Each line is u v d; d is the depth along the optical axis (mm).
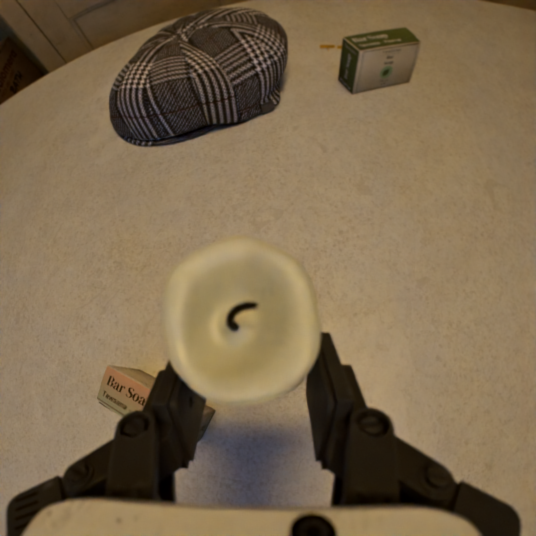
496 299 218
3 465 376
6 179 371
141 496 65
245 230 281
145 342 312
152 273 308
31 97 364
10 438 369
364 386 260
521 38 144
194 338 80
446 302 234
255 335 78
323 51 240
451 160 217
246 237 71
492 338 222
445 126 213
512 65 163
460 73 193
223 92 224
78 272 332
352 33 225
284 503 282
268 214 275
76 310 334
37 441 356
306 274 66
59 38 397
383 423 72
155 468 73
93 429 332
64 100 342
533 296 204
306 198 264
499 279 216
